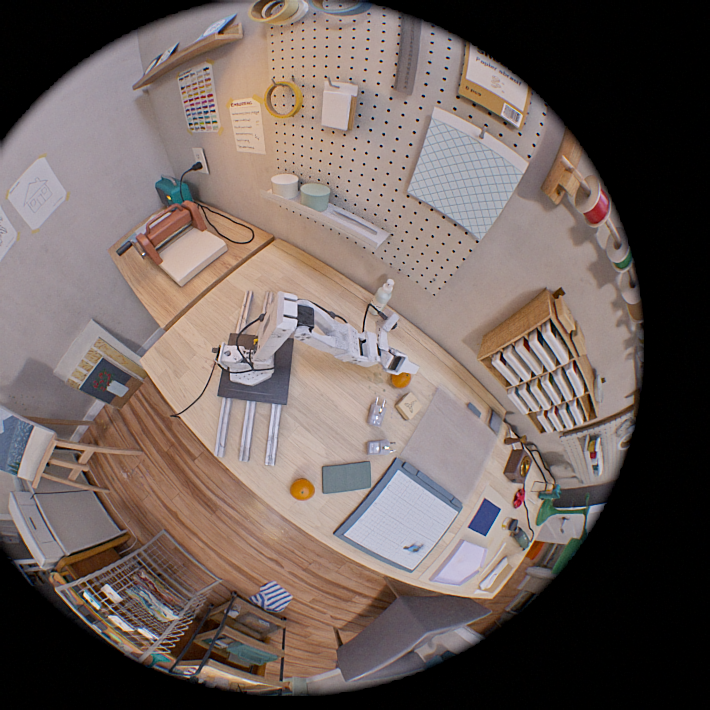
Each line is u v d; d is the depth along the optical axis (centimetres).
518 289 25.5
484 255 28.0
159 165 67.6
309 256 65.2
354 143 27.4
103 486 102.3
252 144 42.3
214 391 49.1
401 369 38.3
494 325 35.5
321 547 94.0
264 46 12.0
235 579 82.1
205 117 38.7
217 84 25.6
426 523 33.8
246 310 55.2
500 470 36.7
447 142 15.3
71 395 96.5
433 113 12.6
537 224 14.7
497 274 28.0
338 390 48.9
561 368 18.5
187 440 121.7
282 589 79.1
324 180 39.1
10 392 47.3
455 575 23.6
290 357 49.5
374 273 54.7
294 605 71.9
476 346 43.7
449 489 37.4
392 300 57.3
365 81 14.4
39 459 47.0
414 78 8.9
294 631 56.5
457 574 23.6
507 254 23.6
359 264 56.2
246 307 55.6
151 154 59.8
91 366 97.8
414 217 32.4
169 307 58.8
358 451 43.3
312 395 48.6
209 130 43.5
